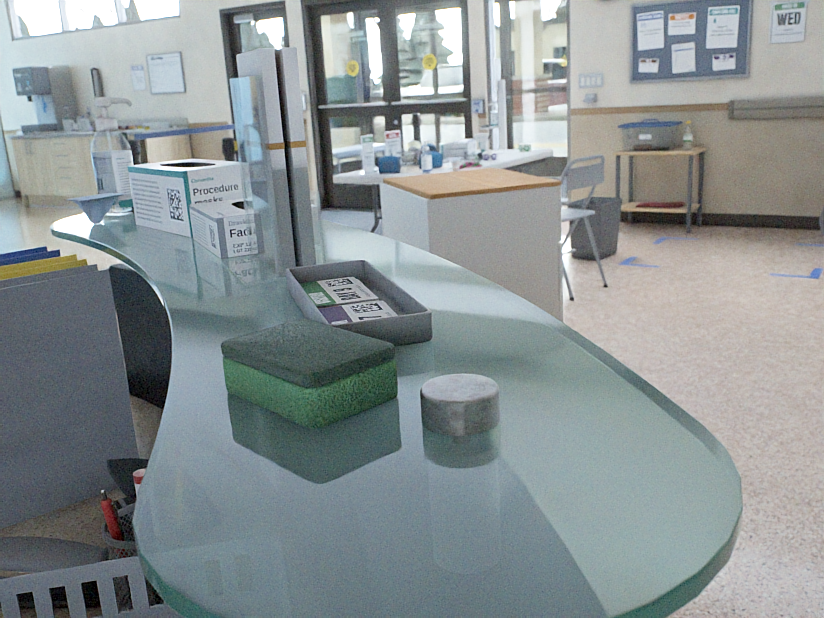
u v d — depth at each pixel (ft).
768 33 19.354
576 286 16.013
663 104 21.097
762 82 19.694
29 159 33.519
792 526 7.328
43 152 32.870
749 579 6.617
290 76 2.442
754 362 11.375
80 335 3.230
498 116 20.702
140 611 2.159
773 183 20.131
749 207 20.582
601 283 16.120
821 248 17.895
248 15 28.069
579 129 22.494
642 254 18.406
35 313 3.109
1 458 3.122
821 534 7.177
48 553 2.643
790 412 9.693
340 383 1.426
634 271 16.908
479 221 11.512
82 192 32.137
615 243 18.619
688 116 20.827
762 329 12.751
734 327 12.932
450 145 18.035
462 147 18.062
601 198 18.844
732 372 11.059
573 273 17.065
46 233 26.881
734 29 19.687
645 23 20.777
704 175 20.983
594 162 22.500
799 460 8.523
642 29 20.857
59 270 3.295
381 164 15.363
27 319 3.094
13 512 3.185
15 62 35.734
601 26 21.454
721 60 20.017
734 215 20.817
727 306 14.070
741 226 20.792
